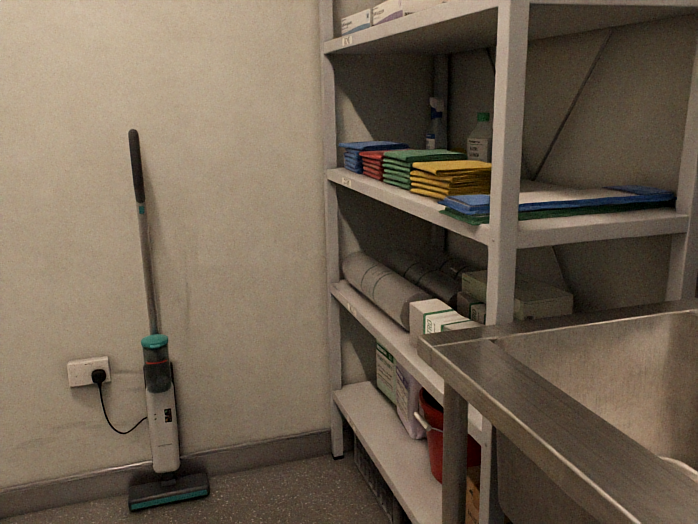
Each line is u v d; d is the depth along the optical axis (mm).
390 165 1593
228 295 2061
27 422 1961
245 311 2092
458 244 2128
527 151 1693
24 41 1724
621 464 631
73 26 1750
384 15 1579
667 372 1081
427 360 950
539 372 1001
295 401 2226
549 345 997
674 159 1228
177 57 1848
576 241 1085
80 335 1948
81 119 1809
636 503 572
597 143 1430
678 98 1207
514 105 986
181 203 1947
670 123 1230
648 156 1290
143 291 1975
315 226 2097
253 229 2035
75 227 1871
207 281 2029
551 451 660
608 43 1370
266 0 1887
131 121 1850
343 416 2300
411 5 1456
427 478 1688
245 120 1948
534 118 1650
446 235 2210
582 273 1521
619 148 1366
